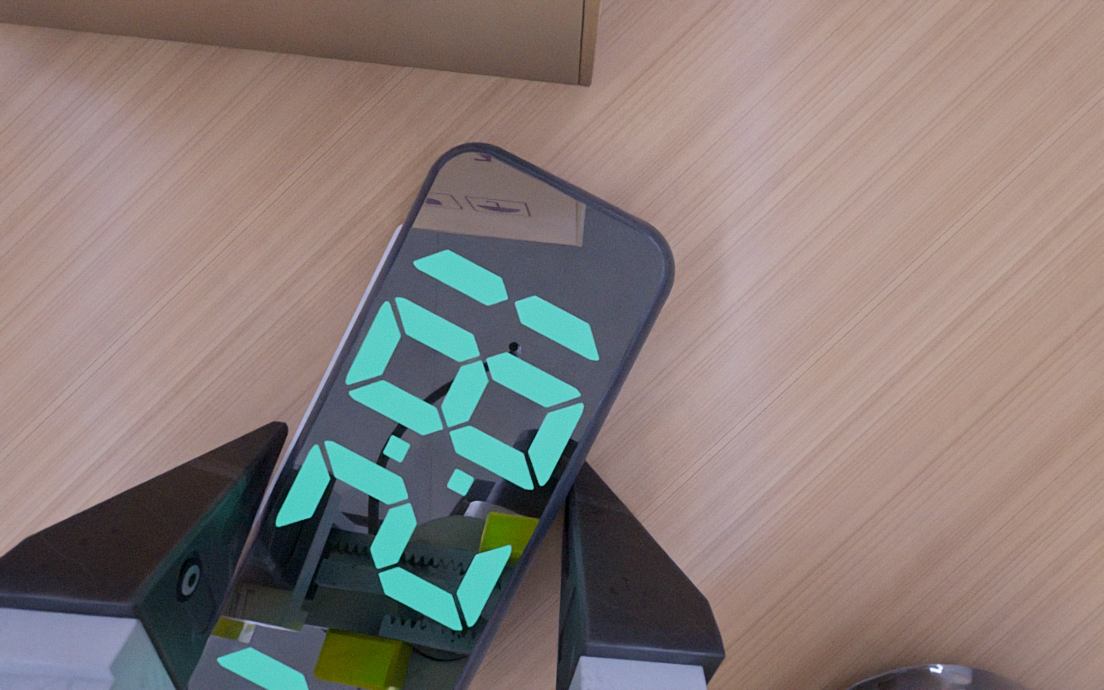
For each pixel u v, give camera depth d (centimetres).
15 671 8.9
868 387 16.1
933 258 16.0
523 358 13.4
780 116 15.8
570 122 15.8
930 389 16.1
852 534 16.3
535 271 13.3
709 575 16.3
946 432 16.2
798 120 15.8
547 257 13.3
